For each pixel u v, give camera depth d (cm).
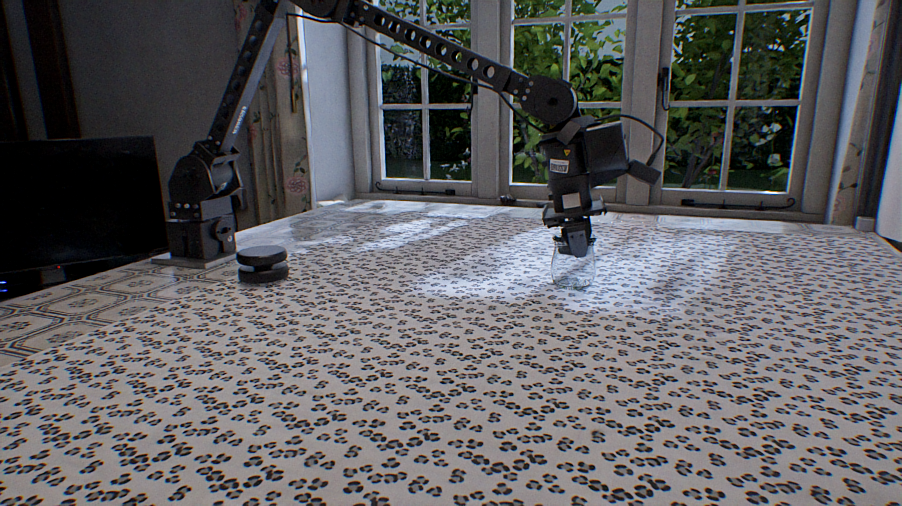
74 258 243.1
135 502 43.9
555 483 45.4
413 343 71.8
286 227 139.5
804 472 46.2
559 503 43.1
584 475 46.3
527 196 242.8
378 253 114.2
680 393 58.8
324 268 104.6
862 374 62.2
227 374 64.4
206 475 47.0
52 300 89.9
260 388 61.1
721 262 104.6
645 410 55.7
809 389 59.2
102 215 245.6
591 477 46.0
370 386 61.2
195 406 57.7
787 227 131.6
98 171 241.6
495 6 224.4
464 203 248.6
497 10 224.8
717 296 86.9
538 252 113.2
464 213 153.3
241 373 64.6
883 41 121.5
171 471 47.6
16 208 228.8
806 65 197.9
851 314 79.1
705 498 43.4
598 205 88.0
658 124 218.5
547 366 65.1
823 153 198.5
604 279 95.8
